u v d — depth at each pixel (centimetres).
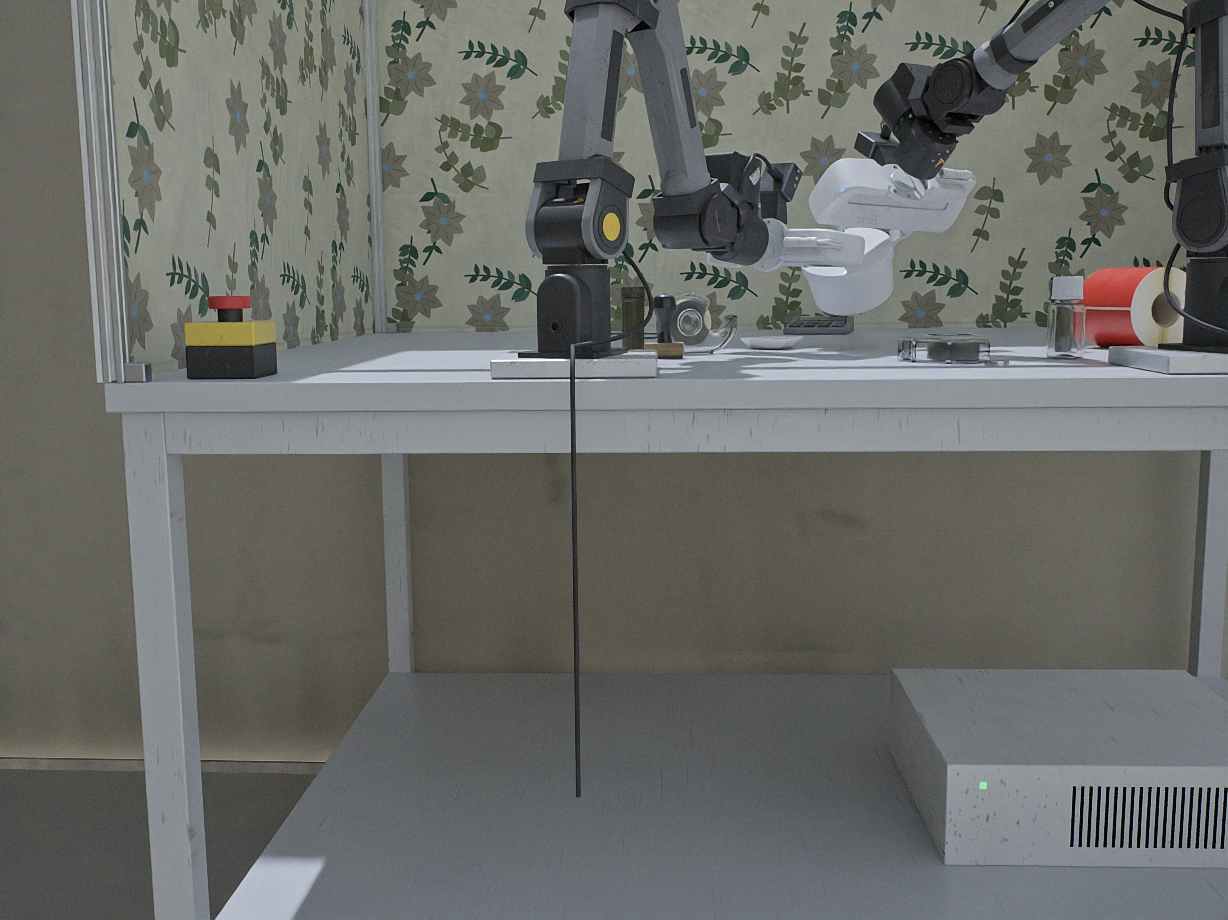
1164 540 231.4
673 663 240.8
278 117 169.1
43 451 242.7
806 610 237.6
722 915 141.1
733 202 136.5
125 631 247.0
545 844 159.3
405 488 226.5
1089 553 232.6
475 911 142.6
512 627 241.8
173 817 123.2
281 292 170.1
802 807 169.7
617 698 214.7
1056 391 112.1
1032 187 217.6
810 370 122.7
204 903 127.4
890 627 237.1
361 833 163.1
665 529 237.1
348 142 206.5
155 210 128.1
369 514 240.3
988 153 217.1
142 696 121.5
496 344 180.1
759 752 189.6
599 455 235.8
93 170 113.3
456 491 238.6
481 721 204.2
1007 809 151.1
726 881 149.0
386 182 222.6
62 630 247.8
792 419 114.6
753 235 140.9
